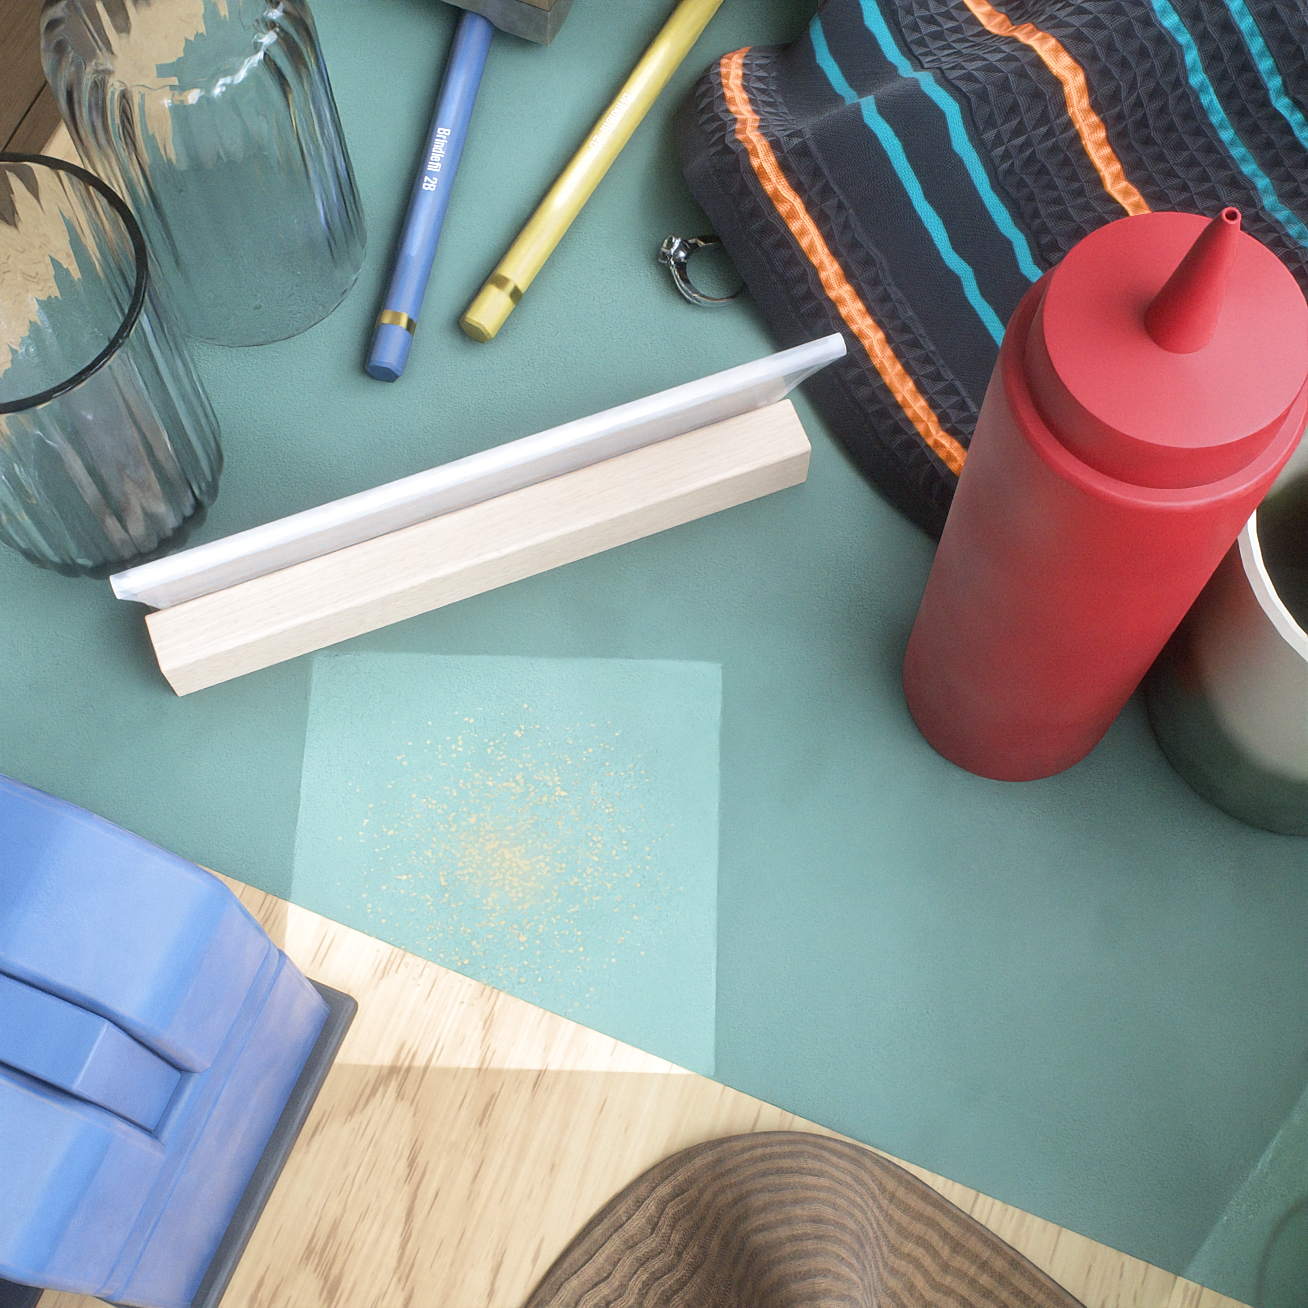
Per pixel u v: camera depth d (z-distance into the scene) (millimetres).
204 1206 409
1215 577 417
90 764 484
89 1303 439
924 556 505
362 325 529
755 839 478
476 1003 463
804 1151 437
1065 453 335
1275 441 336
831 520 508
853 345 515
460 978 466
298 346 526
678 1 567
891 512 509
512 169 546
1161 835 478
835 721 489
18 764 484
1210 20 500
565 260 536
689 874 474
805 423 518
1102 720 449
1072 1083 457
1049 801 481
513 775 483
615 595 501
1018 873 475
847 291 518
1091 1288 441
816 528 507
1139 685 492
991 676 424
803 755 485
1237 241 301
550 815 480
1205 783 472
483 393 521
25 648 495
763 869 475
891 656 495
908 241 518
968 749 468
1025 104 500
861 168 506
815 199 511
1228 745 447
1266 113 504
